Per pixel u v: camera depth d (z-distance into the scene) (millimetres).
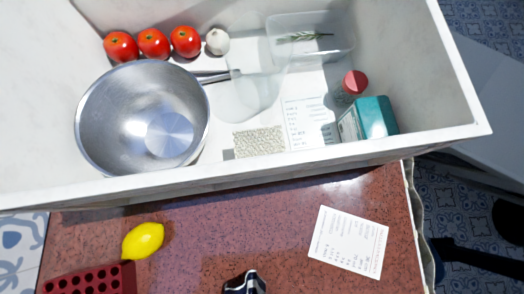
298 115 471
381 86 422
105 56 460
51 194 215
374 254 422
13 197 213
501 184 902
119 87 391
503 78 713
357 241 426
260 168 231
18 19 285
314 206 440
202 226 420
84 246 402
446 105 291
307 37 523
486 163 745
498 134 732
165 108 452
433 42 296
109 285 353
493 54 710
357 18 468
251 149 359
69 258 396
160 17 448
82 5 398
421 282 415
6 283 339
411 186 472
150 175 224
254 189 442
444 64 285
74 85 363
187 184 265
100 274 362
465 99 265
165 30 481
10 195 213
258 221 427
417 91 336
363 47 462
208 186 373
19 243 359
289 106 475
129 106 423
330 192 448
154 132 445
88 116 360
